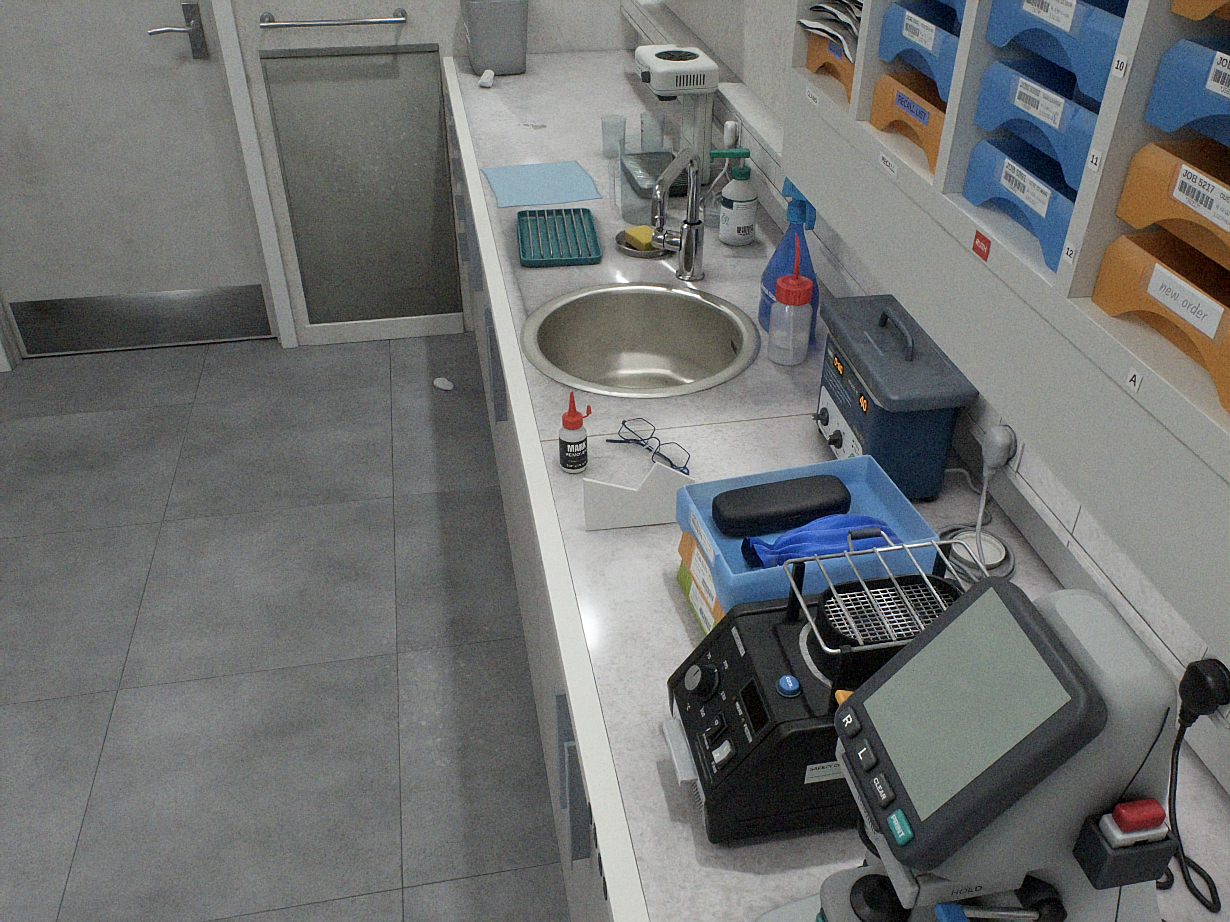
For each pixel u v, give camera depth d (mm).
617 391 1582
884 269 1008
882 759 654
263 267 3432
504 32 2904
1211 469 601
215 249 3399
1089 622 627
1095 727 569
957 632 650
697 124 2200
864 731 675
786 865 933
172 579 2610
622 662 1132
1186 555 630
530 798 2087
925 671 656
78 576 2618
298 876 1945
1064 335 722
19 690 2312
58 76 3030
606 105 2757
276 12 2989
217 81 3116
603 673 1119
